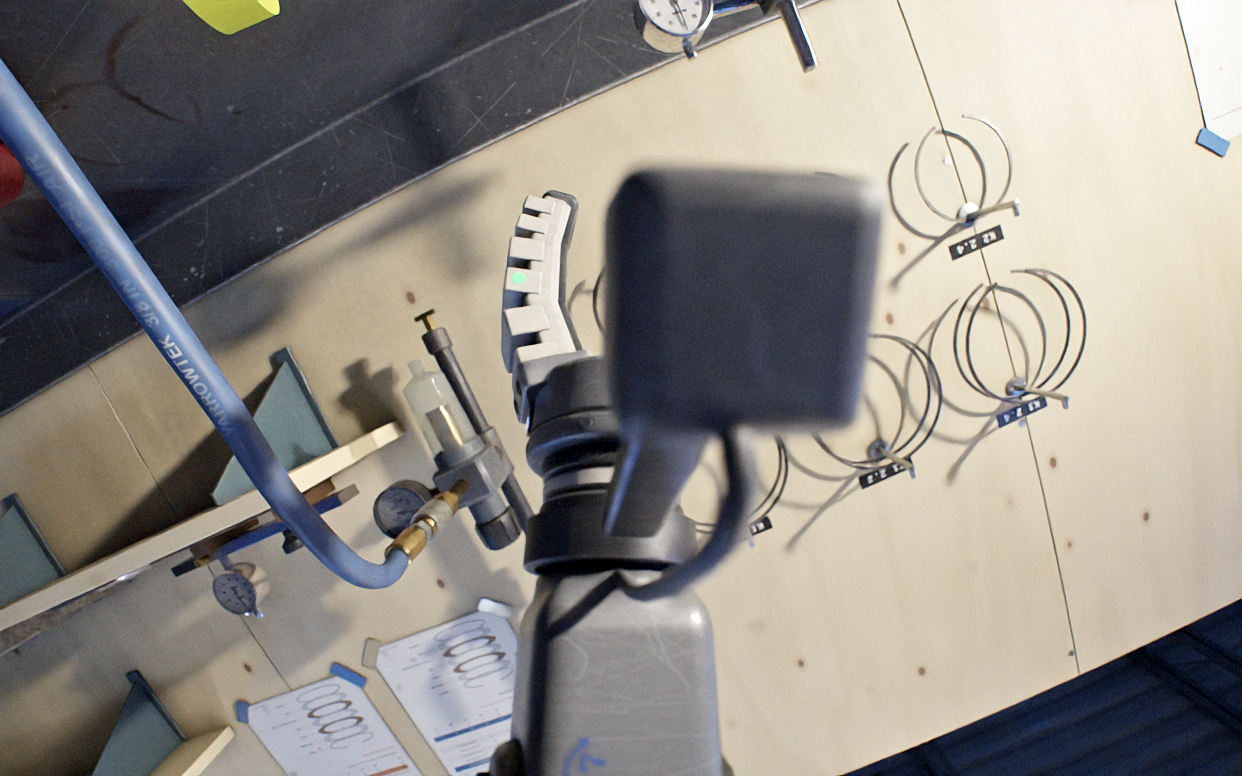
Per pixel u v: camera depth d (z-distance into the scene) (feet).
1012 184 1.699
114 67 0.998
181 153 1.381
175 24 0.978
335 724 2.120
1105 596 2.034
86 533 1.941
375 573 0.858
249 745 2.155
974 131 1.664
